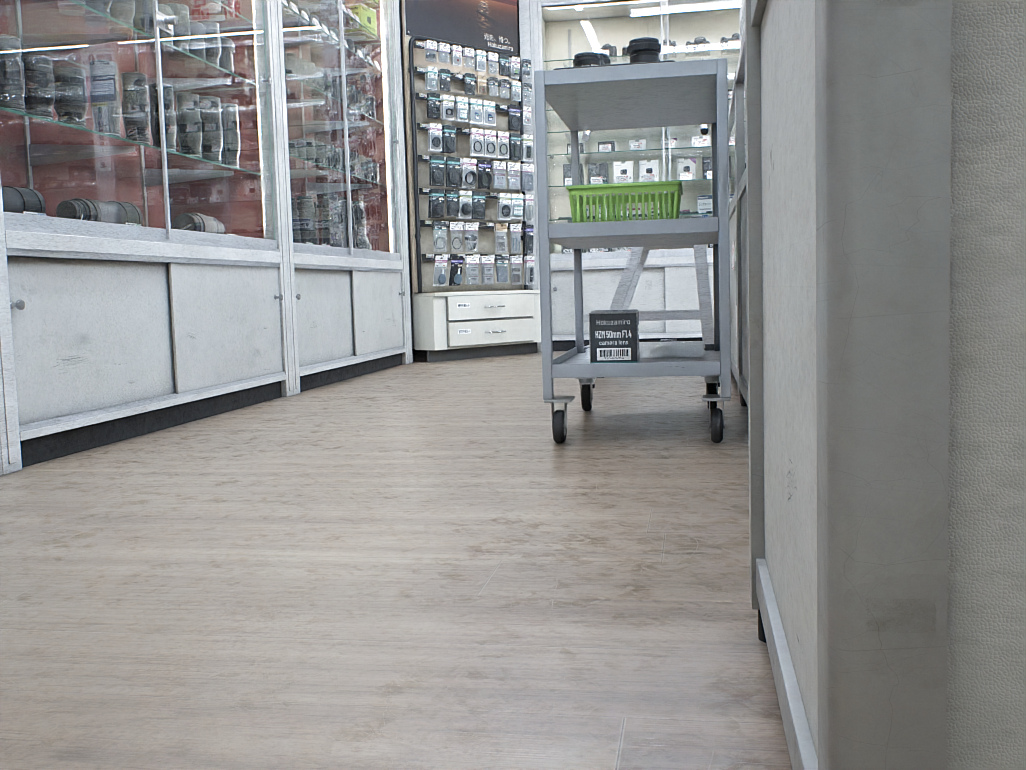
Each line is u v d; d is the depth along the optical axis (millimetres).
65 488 1870
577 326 2810
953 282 377
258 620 1070
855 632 385
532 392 3366
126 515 1617
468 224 5065
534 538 1388
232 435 2527
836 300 378
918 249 369
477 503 1629
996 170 371
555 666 915
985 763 391
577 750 747
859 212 371
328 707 839
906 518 378
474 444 2259
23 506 1714
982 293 376
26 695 884
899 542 379
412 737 777
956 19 369
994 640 386
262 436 2493
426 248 5041
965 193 373
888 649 383
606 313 2316
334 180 4541
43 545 1432
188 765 742
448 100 4943
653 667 905
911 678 383
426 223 4989
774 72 754
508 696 850
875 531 380
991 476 381
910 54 363
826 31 375
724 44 5393
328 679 900
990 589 385
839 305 377
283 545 1391
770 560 868
